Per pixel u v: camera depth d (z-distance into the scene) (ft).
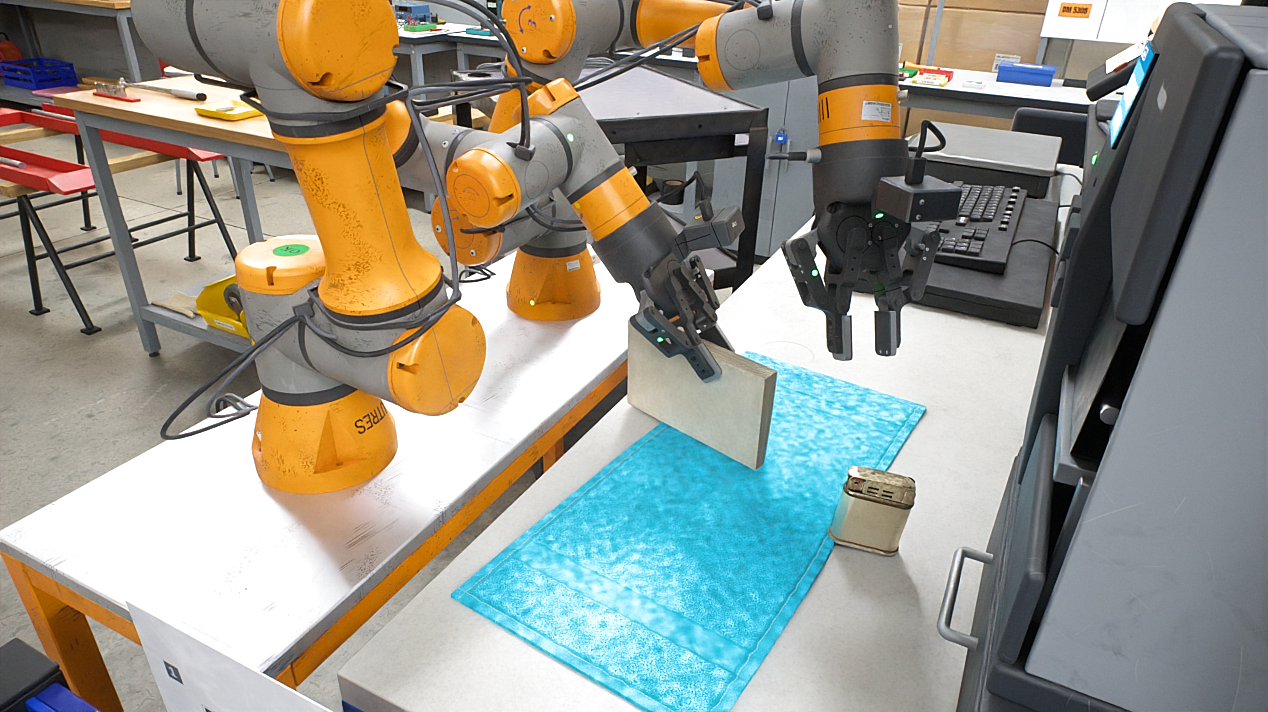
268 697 1.110
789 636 1.999
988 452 2.745
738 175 11.955
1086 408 1.324
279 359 2.185
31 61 19.883
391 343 1.916
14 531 2.147
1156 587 1.164
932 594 2.144
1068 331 1.607
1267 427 1.012
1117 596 1.197
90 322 9.771
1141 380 1.057
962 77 10.709
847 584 2.166
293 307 2.022
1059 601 1.244
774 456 2.657
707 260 6.661
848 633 2.015
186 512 2.237
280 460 2.290
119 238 8.617
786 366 3.209
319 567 2.067
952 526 2.394
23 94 18.639
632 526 2.324
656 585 2.119
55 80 19.574
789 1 2.088
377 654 1.908
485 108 6.126
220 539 2.146
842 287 2.091
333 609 1.951
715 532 2.313
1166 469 1.089
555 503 2.425
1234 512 1.072
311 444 2.279
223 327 8.530
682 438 2.732
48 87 19.200
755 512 2.399
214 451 2.493
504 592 2.081
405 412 2.725
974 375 3.225
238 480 2.370
